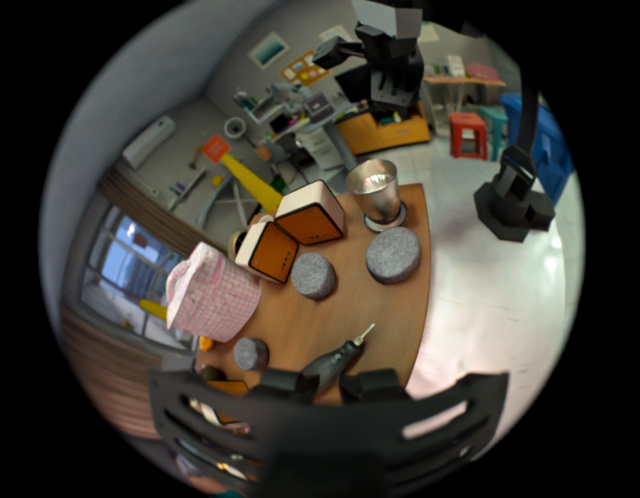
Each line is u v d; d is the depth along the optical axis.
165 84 0.521
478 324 0.157
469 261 0.228
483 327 0.145
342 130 1.430
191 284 0.205
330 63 0.107
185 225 1.463
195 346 1.530
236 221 2.217
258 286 0.321
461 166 0.324
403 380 0.108
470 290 0.202
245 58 0.894
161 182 1.272
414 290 0.160
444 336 0.195
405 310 0.154
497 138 0.405
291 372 0.062
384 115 1.339
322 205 0.219
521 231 0.133
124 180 0.771
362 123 1.273
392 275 0.160
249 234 0.282
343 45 0.076
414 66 0.071
